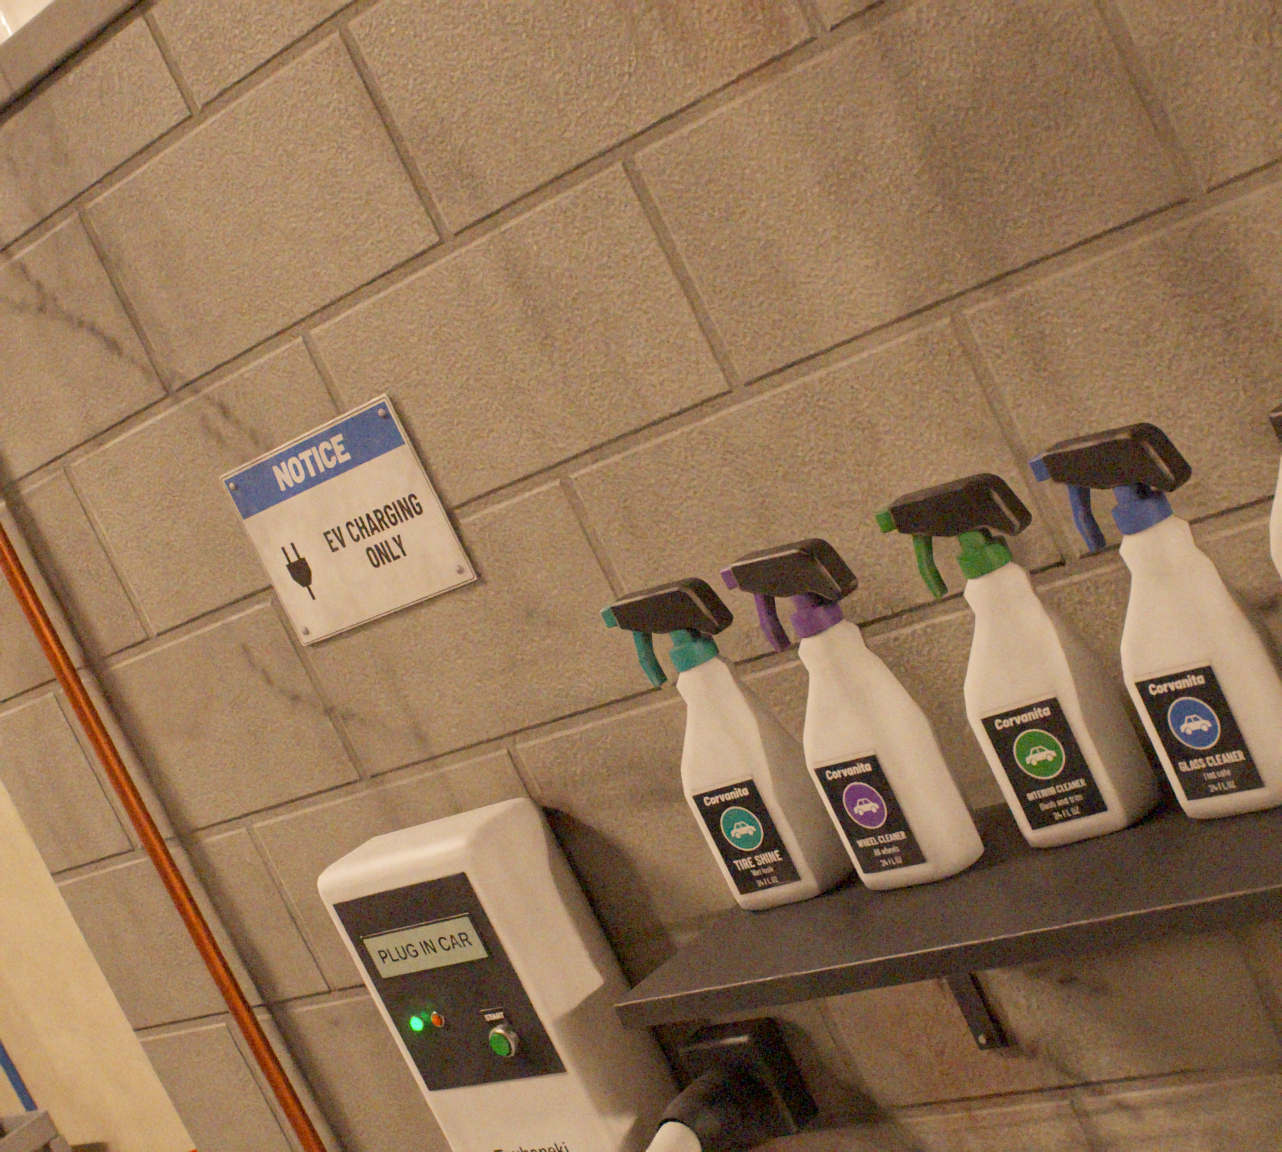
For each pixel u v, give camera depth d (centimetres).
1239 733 140.1
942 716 172.3
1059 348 154.3
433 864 199.0
